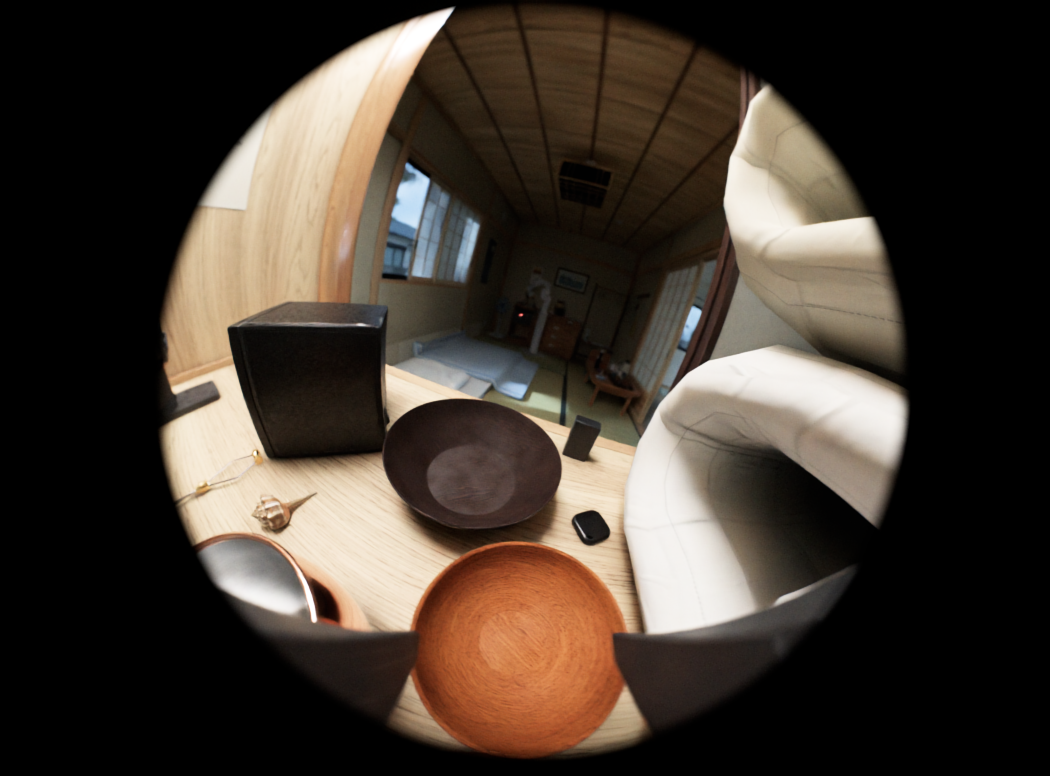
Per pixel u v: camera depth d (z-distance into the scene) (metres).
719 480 0.167
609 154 1.266
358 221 0.366
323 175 0.229
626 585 0.136
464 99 0.839
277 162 0.128
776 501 0.157
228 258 0.133
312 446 0.152
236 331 0.078
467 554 0.102
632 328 3.111
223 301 0.149
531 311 4.341
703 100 0.427
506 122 1.105
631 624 0.103
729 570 0.089
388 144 0.807
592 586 0.103
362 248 1.096
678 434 0.180
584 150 1.311
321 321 0.131
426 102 0.783
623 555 0.166
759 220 0.080
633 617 0.108
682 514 0.146
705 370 0.139
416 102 0.730
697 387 0.141
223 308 0.152
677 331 1.881
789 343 0.254
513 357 2.926
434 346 2.303
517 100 0.844
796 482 0.156
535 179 2.056
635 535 0.149
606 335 4.269
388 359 1.801
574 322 3.888
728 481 0.166
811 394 0.050
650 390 2.228
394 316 1.702
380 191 0.988
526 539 0.169
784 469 0.163
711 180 1.023
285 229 0.218
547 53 0.432
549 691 0.052
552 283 4.101
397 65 0.156
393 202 1.133
